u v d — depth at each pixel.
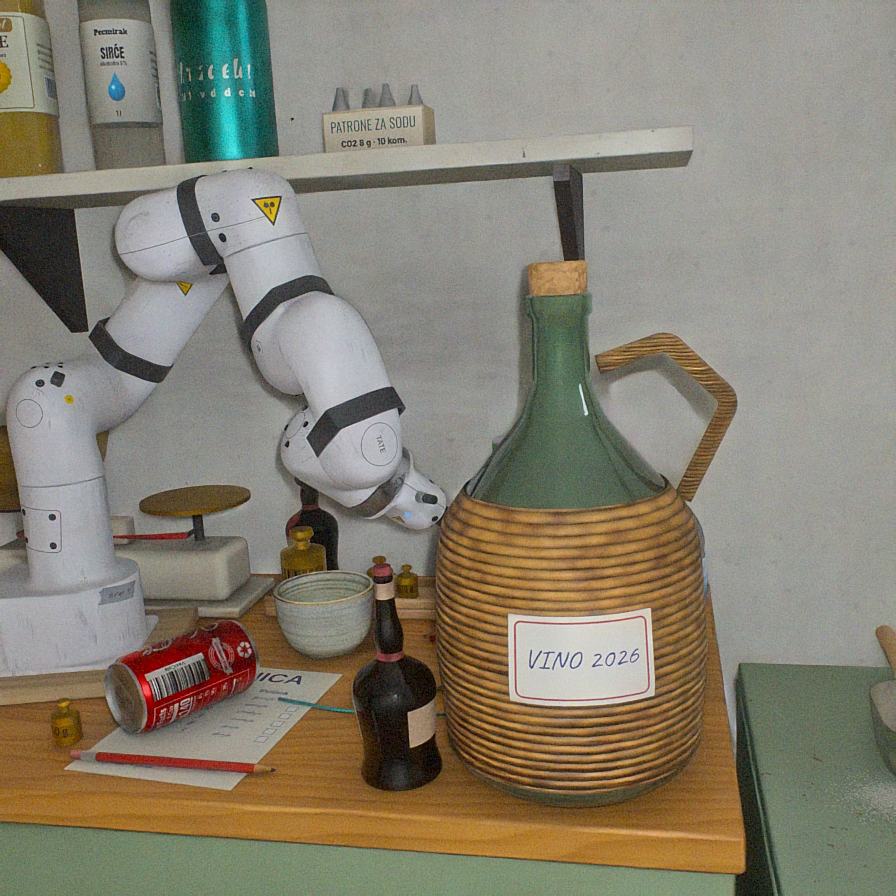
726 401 0.714
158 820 0.751
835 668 1.135
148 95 1.088
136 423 1.289
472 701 0.699
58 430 0.936
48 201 1.082
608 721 0.666
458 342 1.184
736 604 1.179
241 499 1.132
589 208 1.124
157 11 1.178
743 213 1.093
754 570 1.167
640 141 0.891
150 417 1.283
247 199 0.865
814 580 1.155
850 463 1.122
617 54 1.087
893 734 0.884
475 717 0.701
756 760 0.952
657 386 1.148
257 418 1.254
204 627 0.902
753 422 1.134
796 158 1.071
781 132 1.069
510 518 0.673
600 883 0.706
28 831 0.797
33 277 1.169
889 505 1.122
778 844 0.816
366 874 0.743
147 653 0.849
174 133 1.203
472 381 1.190
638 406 1.156
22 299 1.287
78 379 0.961
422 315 1.186
